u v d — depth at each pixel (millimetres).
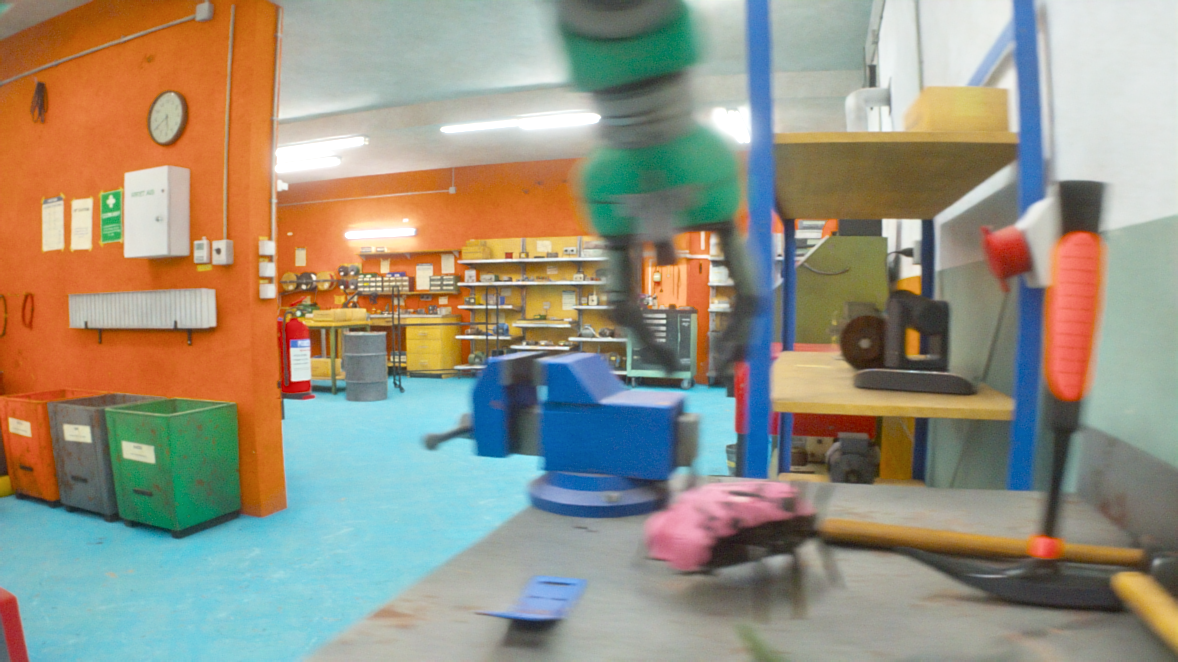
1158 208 644
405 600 541
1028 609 492
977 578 511
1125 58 696
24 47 3890
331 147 7138
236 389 3467
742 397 2490
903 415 1081
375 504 3809
